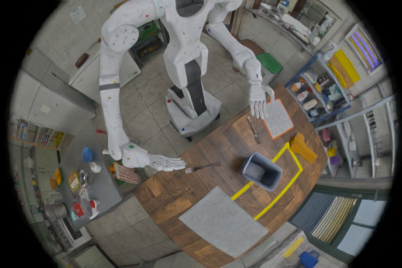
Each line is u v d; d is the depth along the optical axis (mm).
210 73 1677
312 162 597
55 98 592
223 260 473
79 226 405
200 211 558
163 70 1693
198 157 624
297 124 673
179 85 604
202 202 570
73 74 730
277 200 568
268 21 753
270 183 496
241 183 596
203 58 504
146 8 140
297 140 597
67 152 551
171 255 991
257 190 586
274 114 679
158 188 585
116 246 1034
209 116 1208
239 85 1638
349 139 581
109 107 361
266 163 503
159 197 574
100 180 527
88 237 856
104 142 1434
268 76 1232
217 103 1155
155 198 572
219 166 615
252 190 586
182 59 437
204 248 502
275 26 807
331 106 696
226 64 1728
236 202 573
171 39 364
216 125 1501
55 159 1117
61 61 549
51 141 1122
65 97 777
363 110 262
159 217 546
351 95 384
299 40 675
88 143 575
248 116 676
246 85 1642
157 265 806
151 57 1776
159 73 1680
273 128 659
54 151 1155
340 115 634
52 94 513
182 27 270
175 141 1453
